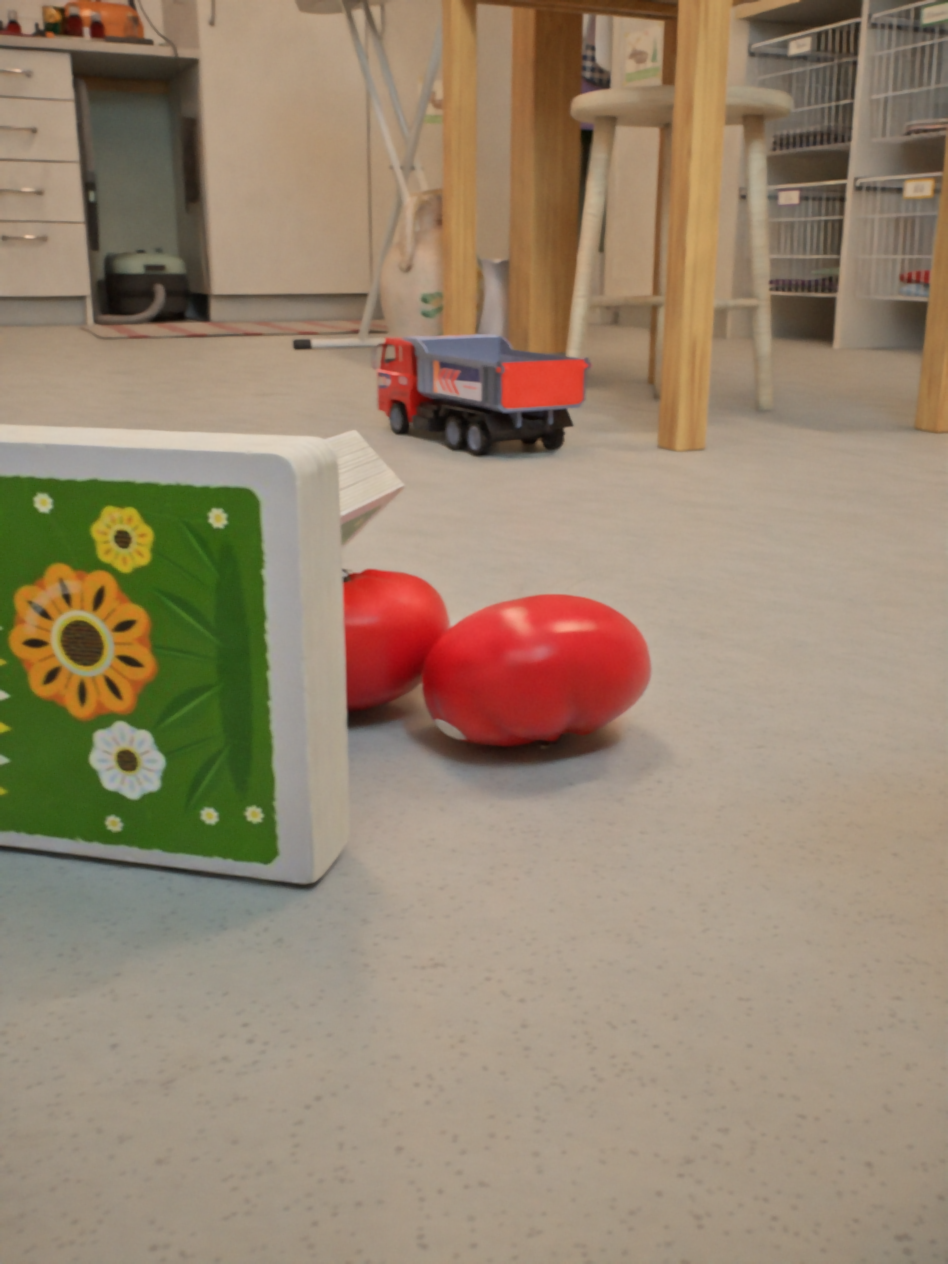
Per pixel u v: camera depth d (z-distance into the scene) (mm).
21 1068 350
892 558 953
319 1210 298
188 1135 323
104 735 448
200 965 401
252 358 2842
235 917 430
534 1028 369
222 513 410
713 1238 290
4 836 473
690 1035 366
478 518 1095
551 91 2099
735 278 3593
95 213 4109
